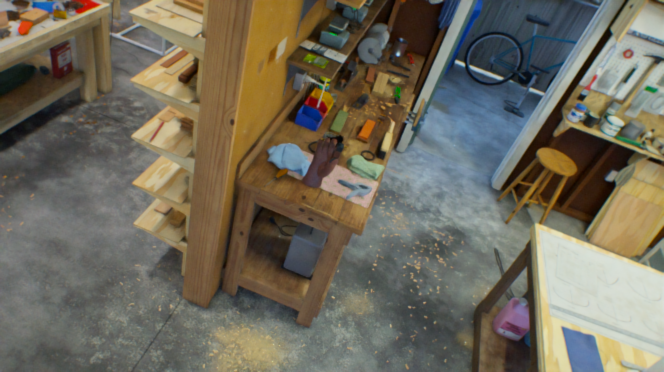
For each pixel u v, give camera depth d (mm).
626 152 3935
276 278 2754
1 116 3125
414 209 3871
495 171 4593
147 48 4672
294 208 2245
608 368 2061
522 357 2877
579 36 5706
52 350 2371
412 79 3503
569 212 4315
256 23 1711
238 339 2655
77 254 2807
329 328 2852
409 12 3804
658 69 3399
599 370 2036
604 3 3345
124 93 4073
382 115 3011
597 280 2472
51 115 3644
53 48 3433
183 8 1968
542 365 2010
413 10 3786
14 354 2314
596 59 3482
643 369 2089
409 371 2769
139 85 2041
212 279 2594
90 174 3296
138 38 4806
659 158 3536
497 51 6086
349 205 2304
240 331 2696
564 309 2255
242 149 2177
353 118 2901
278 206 2311
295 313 2871
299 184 2329
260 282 2706
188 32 1838
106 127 3696
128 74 4297
